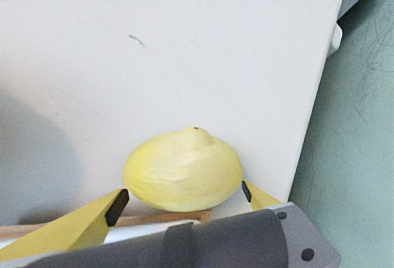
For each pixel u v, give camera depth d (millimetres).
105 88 101
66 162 94
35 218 89
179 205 98
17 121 83
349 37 515
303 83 215
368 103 374
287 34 190
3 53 79
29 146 86
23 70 83
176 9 120
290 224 80
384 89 348
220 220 53
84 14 93
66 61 91
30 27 83
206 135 98
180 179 90
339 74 502
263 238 52
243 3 153
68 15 90
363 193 319
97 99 100
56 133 91
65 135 93
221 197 115
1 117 80
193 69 131
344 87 464
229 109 154
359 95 405
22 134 84
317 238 76
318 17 222
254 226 53
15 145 83
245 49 158
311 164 488
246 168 172
